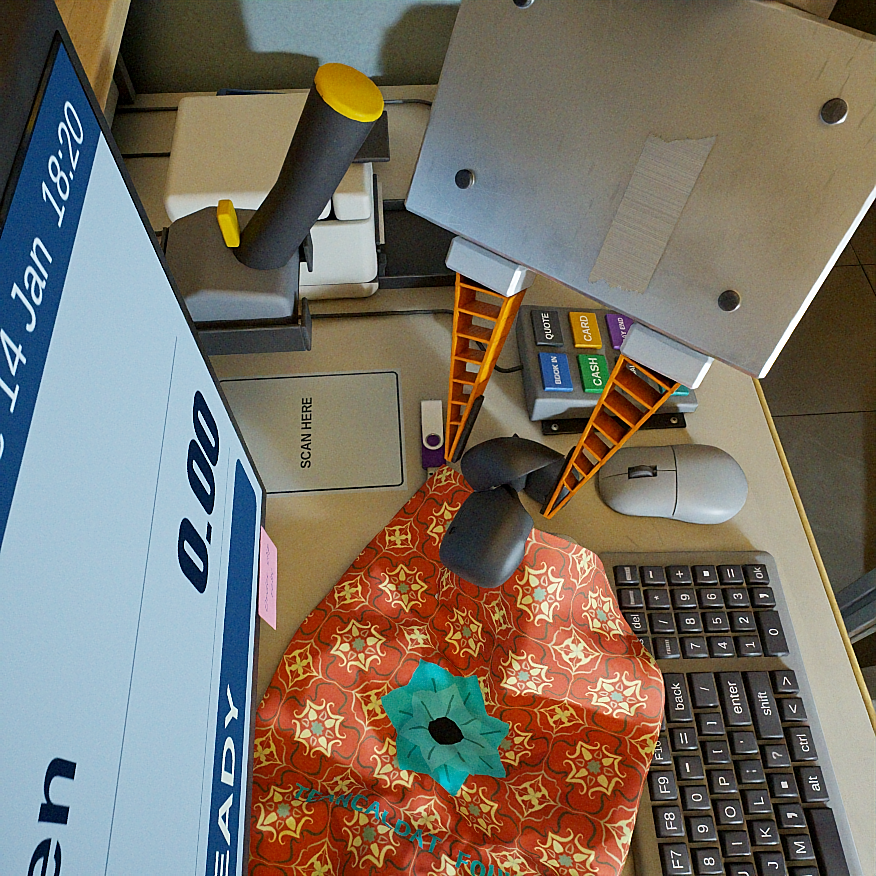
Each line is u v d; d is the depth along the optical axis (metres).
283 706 0.487
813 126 0.192
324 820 0.448
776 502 0.579
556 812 0.429
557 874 0.431
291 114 0.611
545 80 0.218
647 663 0.470
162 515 0.252
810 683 0.509
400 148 0.781
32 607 0.162
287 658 0.497
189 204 0.563
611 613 0.490
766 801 0.452
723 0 0.191
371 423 0.609
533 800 0.438
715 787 0.454
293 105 0.616
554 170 0.226
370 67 0.837
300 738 0.481
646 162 0.213
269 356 0.642
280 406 0.616
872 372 1.781
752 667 0.499
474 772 0.447
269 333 0.426
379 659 0.487
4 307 0.158
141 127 0.791
